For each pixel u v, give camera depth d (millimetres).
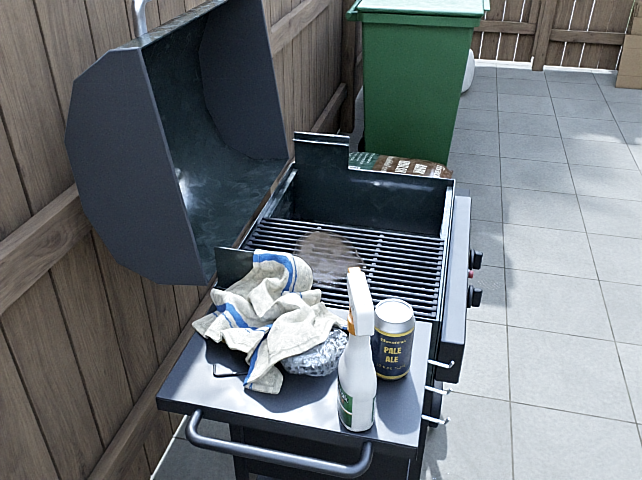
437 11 2627
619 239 2872
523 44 5083
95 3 1191
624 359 2189
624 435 1902
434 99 2888
